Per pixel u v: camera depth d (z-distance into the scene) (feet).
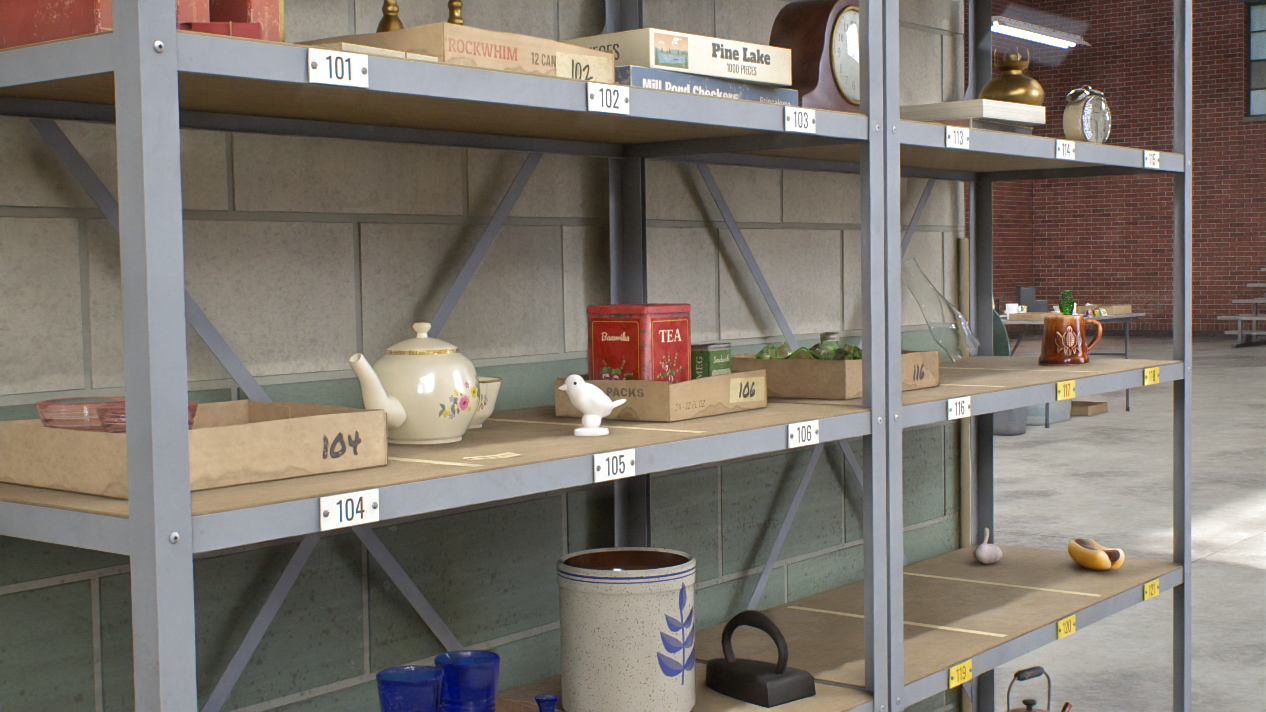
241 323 6.581
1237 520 23.562
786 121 6.741
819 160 9.740
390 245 7.207
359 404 7.080
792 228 9.766
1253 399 43.599
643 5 8.584
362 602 7.121
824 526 10.111
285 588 6.641
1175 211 10.532
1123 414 39.966
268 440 5.124
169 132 4.384
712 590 9.183
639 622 7.032
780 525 9.720
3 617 5.788
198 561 6.437
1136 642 16.159
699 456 6.332
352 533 7.063
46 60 4.593
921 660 8.113
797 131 6.810
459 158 7.532
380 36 5.822
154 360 4.361
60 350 5.943
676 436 6.308
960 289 11.427
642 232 8.286
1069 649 15.913
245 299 6.594
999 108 8.934
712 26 9.085
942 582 10.083
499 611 7.810
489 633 7.758
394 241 7.225
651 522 8.732
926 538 11.149
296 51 4.733
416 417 6.111
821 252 10.014
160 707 4.400
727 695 7.500
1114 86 78.912
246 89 5.511
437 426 6.148
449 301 7.344
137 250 4.357
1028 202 81.414
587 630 7.082
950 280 11.343
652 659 7.056
